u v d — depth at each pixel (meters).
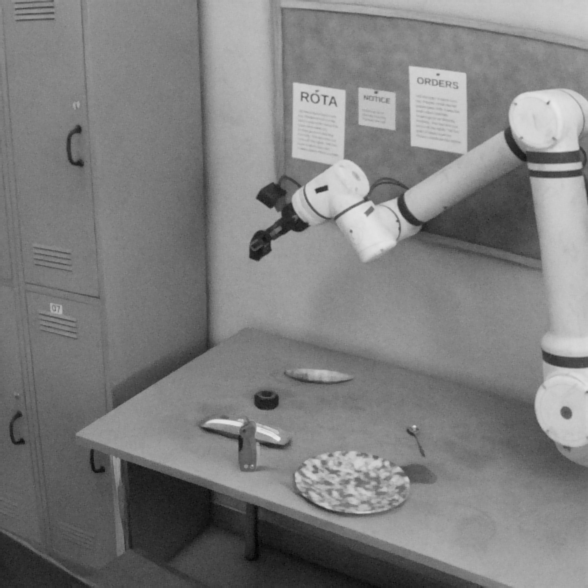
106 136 2.216
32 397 2.778
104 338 2.498
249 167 2.511
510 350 2.313
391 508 1.978
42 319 2.599
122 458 2.228
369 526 1.929
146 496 2.877
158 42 2.237
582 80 1.813
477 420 2.277
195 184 2.573
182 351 2.788
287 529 3.065
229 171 2.556
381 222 2.106
